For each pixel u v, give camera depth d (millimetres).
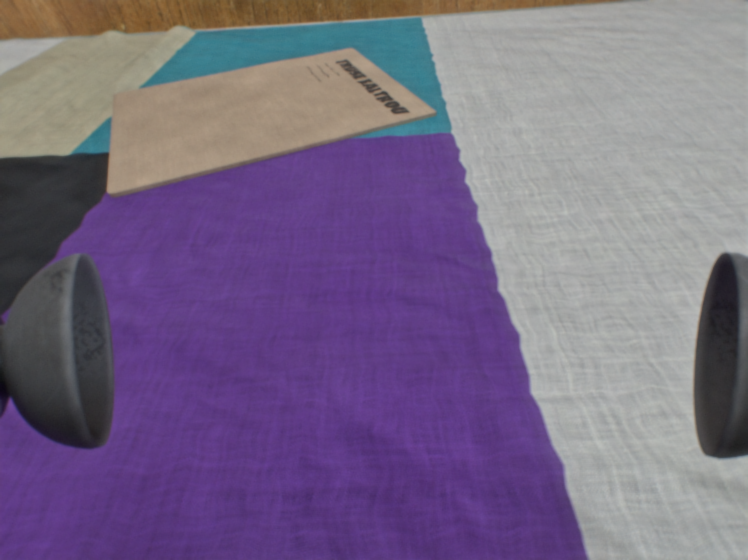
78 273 90
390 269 235
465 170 305
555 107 371
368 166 317
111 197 304
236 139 350
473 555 137
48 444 172
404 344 198
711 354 95
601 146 319
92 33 624
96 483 160
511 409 172
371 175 307
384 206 279
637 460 156
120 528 149
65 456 168
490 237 250
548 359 188
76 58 529
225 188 305
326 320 211
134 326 215
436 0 602
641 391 175
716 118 340
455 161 315
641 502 146
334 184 301
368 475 157
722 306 92
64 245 266
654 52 453
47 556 144
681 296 210
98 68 513
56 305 69
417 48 508
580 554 136
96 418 91
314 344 201
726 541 137
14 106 433
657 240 241
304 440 167
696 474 151
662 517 142
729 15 527
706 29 495
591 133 334
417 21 591
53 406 68
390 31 564
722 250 232
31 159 352
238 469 161
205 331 210
